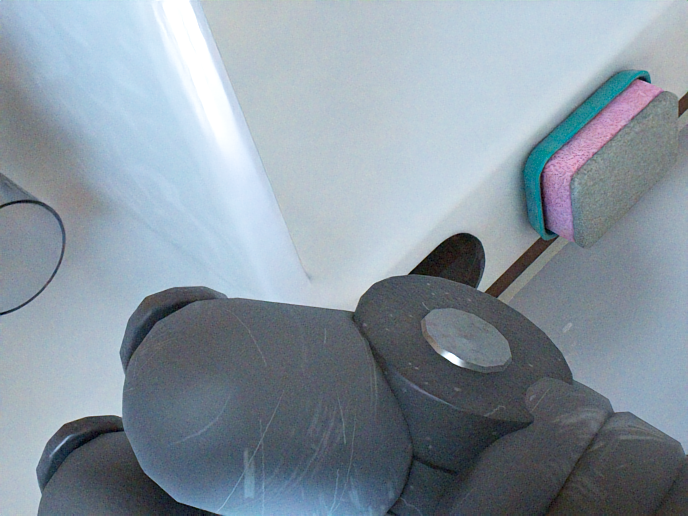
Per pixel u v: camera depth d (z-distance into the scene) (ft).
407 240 2.025
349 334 0.303
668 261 2.305
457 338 0.309
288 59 2.429
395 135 2.192
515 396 0.293
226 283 1.937
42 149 2.196
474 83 2.221
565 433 0.282
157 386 0.293
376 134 2.209
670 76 2.361
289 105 2.339
